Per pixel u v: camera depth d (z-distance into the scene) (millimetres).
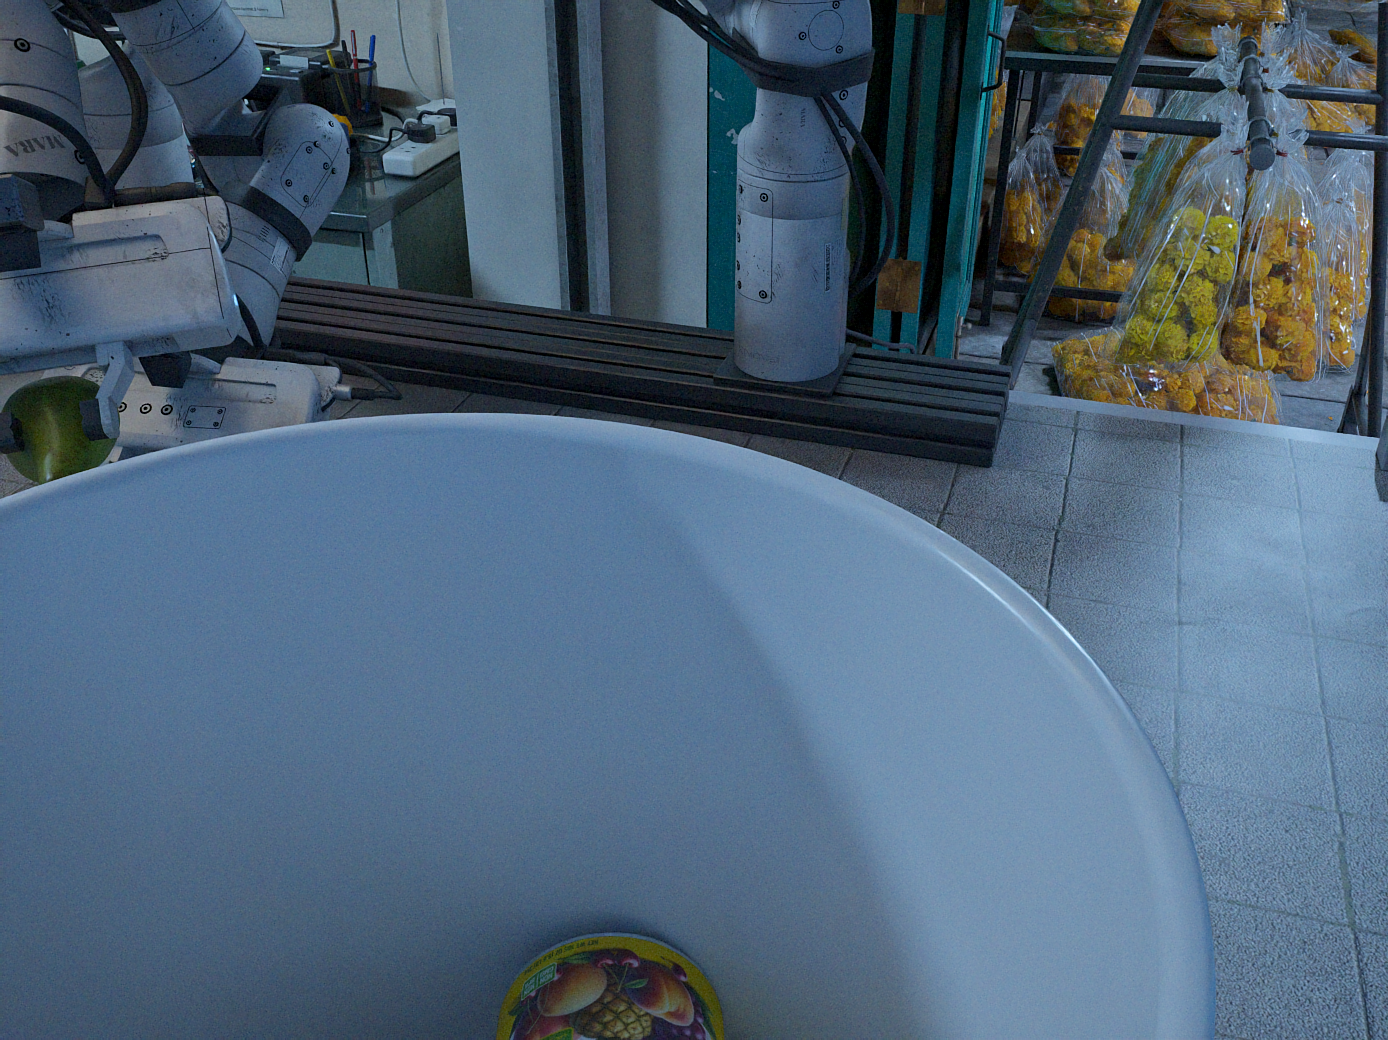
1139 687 862
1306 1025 642
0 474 1094
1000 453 1131
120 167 734
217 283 716
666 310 2008
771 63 996
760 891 417
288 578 382
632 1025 401
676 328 1252
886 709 349
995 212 3375
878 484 1085
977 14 2537
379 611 396
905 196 2827
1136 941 238
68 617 351
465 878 450
